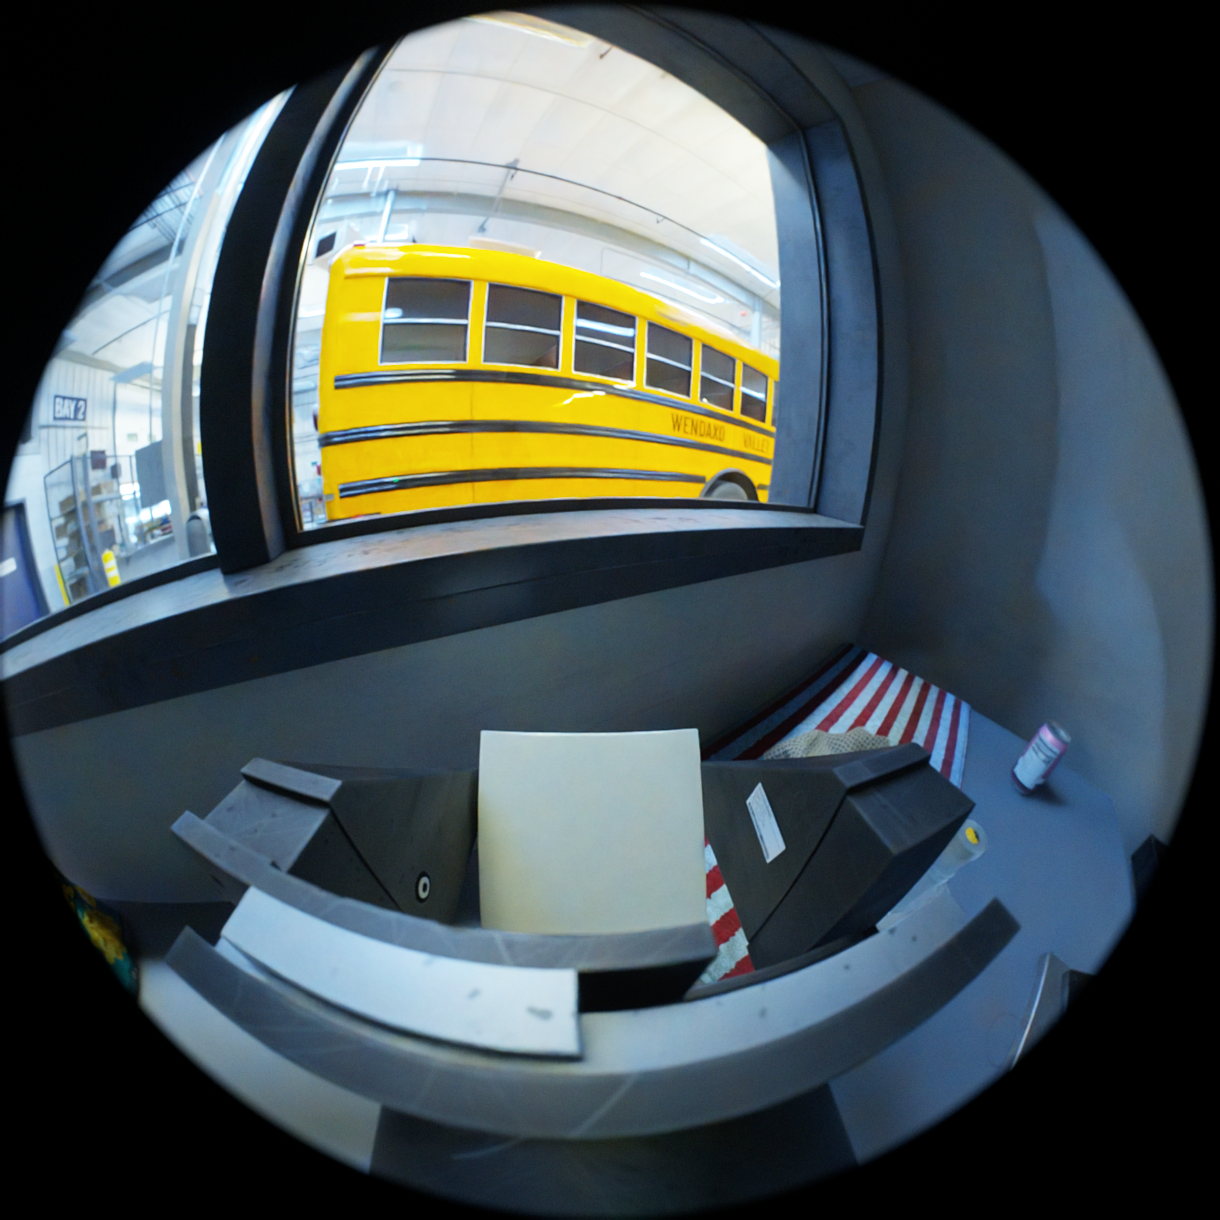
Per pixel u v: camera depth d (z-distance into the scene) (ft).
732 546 0.929
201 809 0.364
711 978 0.501
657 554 0.779
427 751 0.721
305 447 37.177
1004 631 1.559
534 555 0.613
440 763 0.755
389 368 4.868
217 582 0.389
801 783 0.174
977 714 1.293
